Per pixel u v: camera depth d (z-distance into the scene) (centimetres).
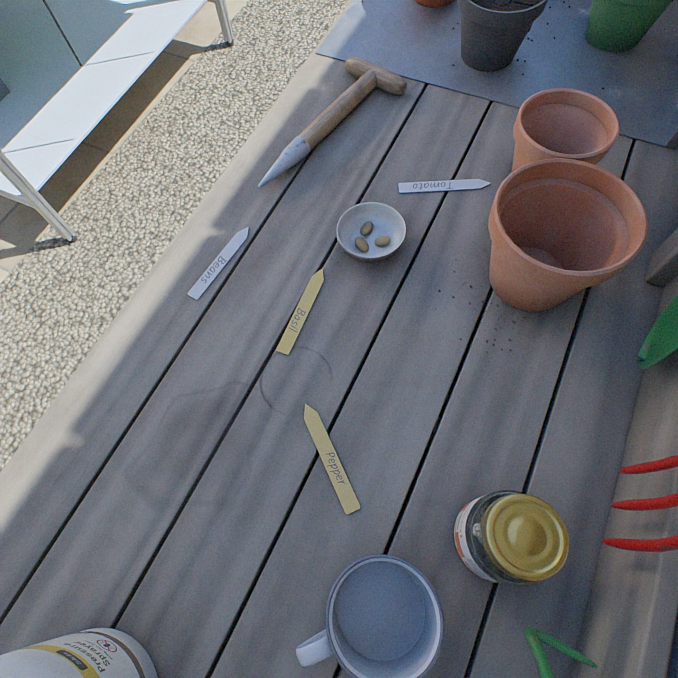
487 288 55.8
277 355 53.7
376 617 42.1
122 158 187.0
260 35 214.5
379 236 58.9
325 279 57.6
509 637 41.1
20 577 45.5
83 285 162.5
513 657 40.5
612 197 47.7
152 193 178.3
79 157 188.7
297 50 208.5
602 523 44.5
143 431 50.9
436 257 58.0
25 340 154.7
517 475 46.7
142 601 44.0
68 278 164.1
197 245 61.0
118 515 47.4
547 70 70.5
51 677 30.5
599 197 48.6
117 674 35.9
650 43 71.6
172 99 199.9
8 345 154.3
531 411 49.3
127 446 50.3
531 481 46.4
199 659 41.8
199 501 47.5
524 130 53.1
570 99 56.2
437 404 50.2
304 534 45.6
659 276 53.0
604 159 62.9
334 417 50.9
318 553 44.8
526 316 53.9
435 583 43.2
